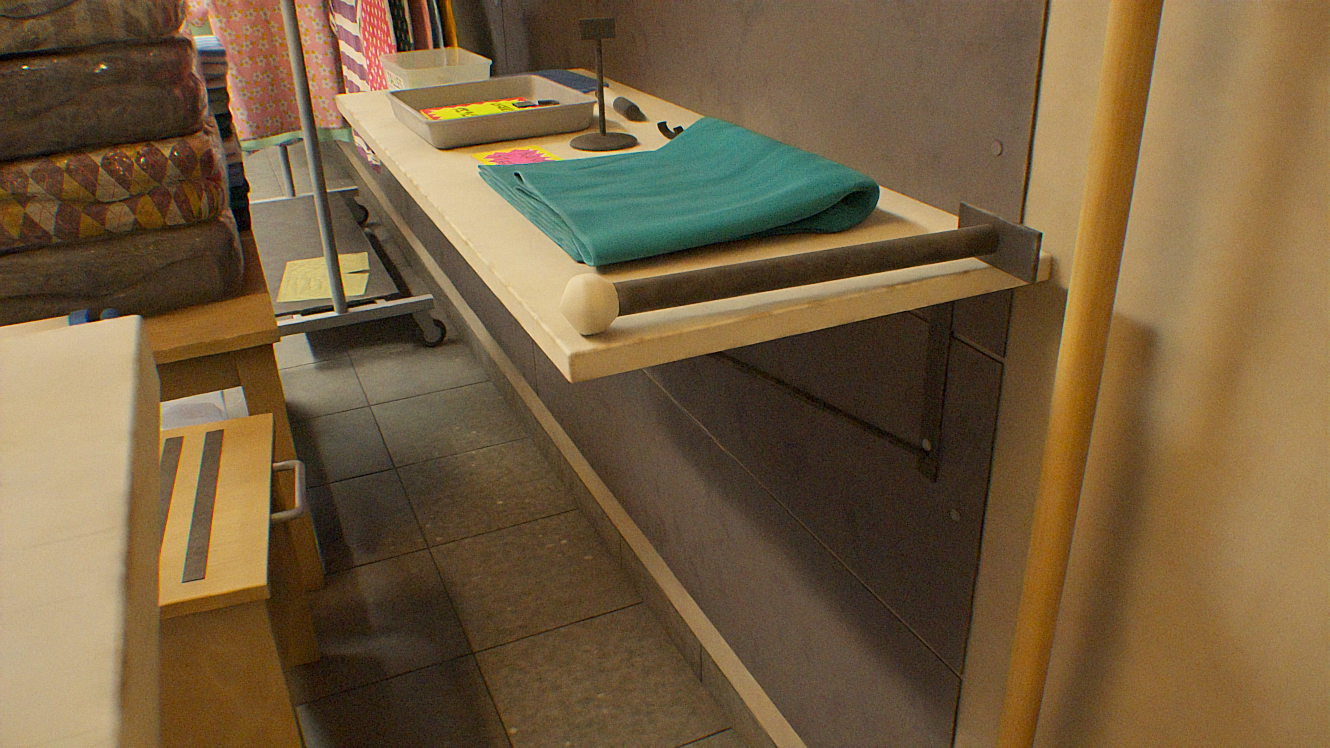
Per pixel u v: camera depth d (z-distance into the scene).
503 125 0.973
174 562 1.057
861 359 0.880
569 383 1.747
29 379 0.191
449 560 1.724
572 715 1.391
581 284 0.536
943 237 0.608
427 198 0.816
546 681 1.453
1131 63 0.493
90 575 0.134
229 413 2.244
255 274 1.657
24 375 0.192
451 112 1.049
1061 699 0.730
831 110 0.842
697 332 0.560
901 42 0.740
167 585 1.022
